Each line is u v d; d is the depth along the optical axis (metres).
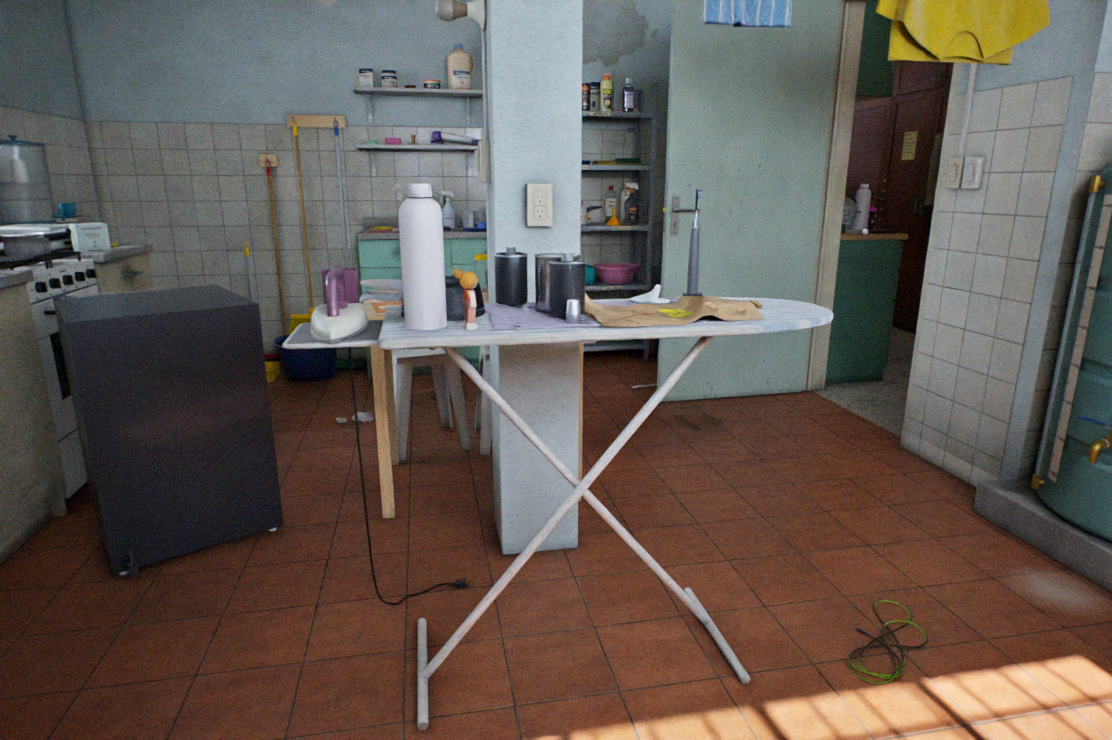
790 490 2.699
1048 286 2.373
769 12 2.122
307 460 2.982
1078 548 2.117
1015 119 2.466
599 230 4.354
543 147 1.918
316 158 4.258
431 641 1.806
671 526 2.414
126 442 2.019
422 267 1.321
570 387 2.117
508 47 1.834
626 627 1.864
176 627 1.861
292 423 3.440
